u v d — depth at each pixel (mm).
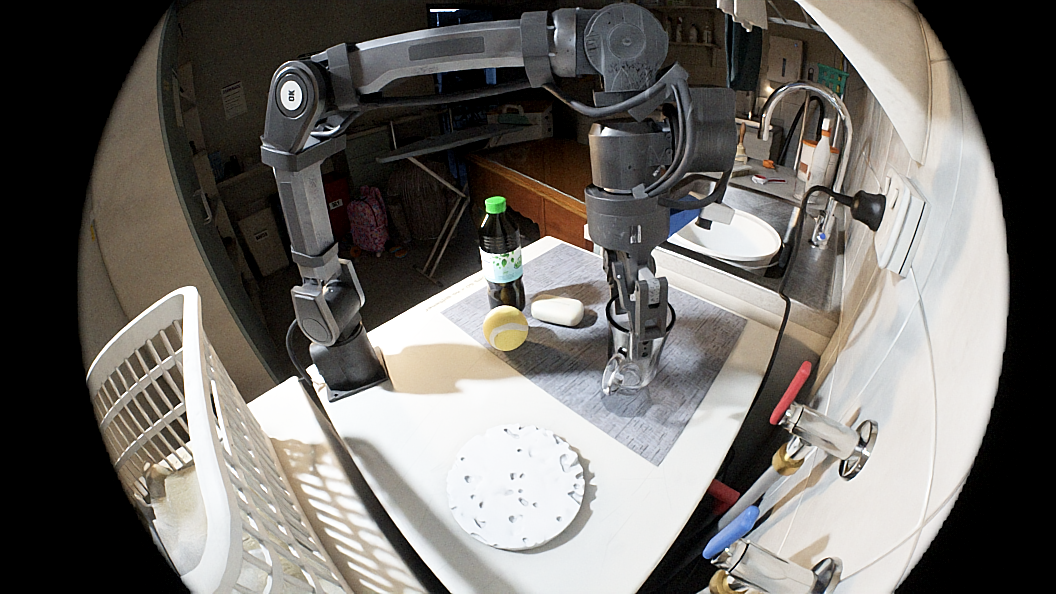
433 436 406
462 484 339
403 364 510
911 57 154
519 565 278
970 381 68
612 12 189
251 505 163
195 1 1133
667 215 282
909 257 204
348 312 424
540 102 3057
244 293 1429
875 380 211
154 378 249
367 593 239
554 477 345
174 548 141
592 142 265
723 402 424
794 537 200
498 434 392
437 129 3678
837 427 188
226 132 2079
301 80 221
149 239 676
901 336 187
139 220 622
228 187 2277
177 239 769
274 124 243
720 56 2408
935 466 71
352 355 441
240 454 208
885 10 146
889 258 219
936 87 133
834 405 300
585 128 3149
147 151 571
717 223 900
